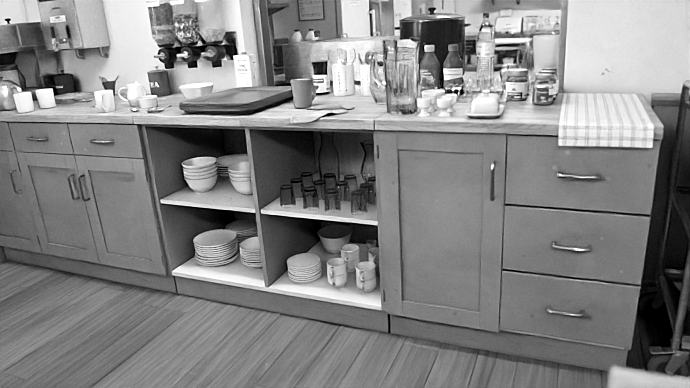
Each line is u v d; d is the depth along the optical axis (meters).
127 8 2.797
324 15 4.136
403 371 1.925
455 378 1.868
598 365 1.849
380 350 2.054
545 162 1.649
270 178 2.247
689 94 1.837
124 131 2.307
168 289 2.602
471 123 1.681
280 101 2.261
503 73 2.391
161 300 2.531
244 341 2.167
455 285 1.923
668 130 1.982
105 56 2.943
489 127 1.662
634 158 1.542
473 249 1.849
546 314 1.812
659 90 1.957
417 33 2.555
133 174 2.381
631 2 1.900
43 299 2.604
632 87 1.990
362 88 2.320
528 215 1.725
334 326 2.234
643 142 1.493
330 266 2.226
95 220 2.577
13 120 2.553
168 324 2.323
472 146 1.724
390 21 5.079
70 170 2.531
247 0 2.587
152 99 2.403
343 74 2.326
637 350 1.940
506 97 2.002
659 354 1.732
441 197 1.833
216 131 2.748
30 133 2.563
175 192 2.488
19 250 3.010
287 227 2.417
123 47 2.894
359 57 2.278
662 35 1.895
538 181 1.676
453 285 1.926
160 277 2.597
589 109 1.749
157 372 2.002
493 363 1.933
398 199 1.892
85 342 2.220
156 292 2.611
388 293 2.039
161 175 2.398
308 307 2.284
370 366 1.964
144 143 2.314
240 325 2.284
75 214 2.636
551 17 6.831
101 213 2.554
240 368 2.000
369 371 1.937
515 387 1.802
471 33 7.135
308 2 4.136
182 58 2.609
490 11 7.101
